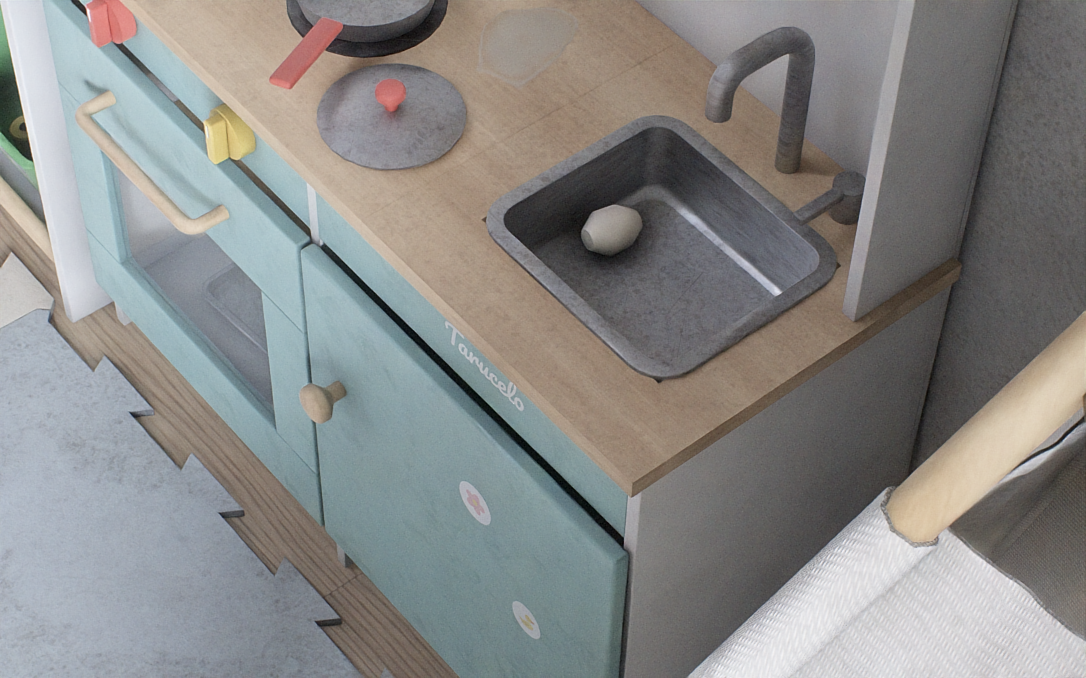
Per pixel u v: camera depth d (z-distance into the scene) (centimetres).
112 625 195.7
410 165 159.8
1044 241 150.7
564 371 148.9
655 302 159.9
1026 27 141.9
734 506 157.7
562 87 165.9
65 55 188.9
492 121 163.5
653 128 163.1
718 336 150.6
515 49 168.3
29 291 219.7
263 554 202.0
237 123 168.3
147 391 213.4
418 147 160.5
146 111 180.1
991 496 81.9
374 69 165.6
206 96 173.0
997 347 160.6
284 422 190.1
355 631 197.1
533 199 158.9
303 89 165.1
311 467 190.2
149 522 202.7
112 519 202.8
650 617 160.0
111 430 209.2
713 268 162.1
